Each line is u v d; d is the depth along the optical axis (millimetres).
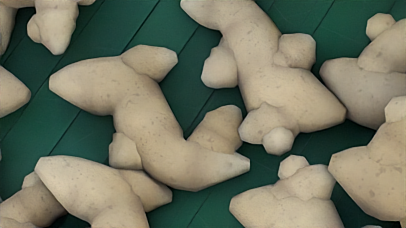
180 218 485
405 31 478
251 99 486
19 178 511
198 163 475
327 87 489
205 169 476
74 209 466
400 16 514
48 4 519
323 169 459
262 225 457
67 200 466
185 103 514
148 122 483
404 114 440
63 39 519
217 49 502
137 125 484
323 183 456
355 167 446
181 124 508
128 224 453
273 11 529
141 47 510
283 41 494
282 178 465
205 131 484
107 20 546
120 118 491
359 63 481
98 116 520
